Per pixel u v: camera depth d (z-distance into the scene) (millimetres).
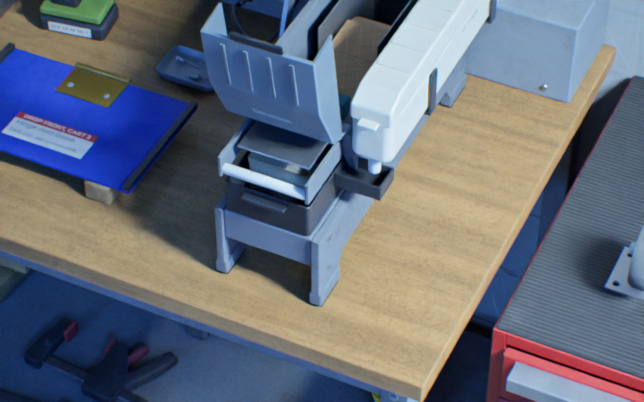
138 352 3193
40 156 2512
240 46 2082
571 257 2463
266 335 2323
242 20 2783
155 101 2594
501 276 3187
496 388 2450
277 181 2225
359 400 3140
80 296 3326
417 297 2358
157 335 3254
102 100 2594
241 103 2194
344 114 2290
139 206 2487
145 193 2505
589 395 2328
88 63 2712
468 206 2480
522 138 2580
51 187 2516
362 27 2431
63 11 2734
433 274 2387
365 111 2188
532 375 2353
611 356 2333
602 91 2811
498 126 2599
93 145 2527
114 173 2485
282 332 2316
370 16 2541
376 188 2260
